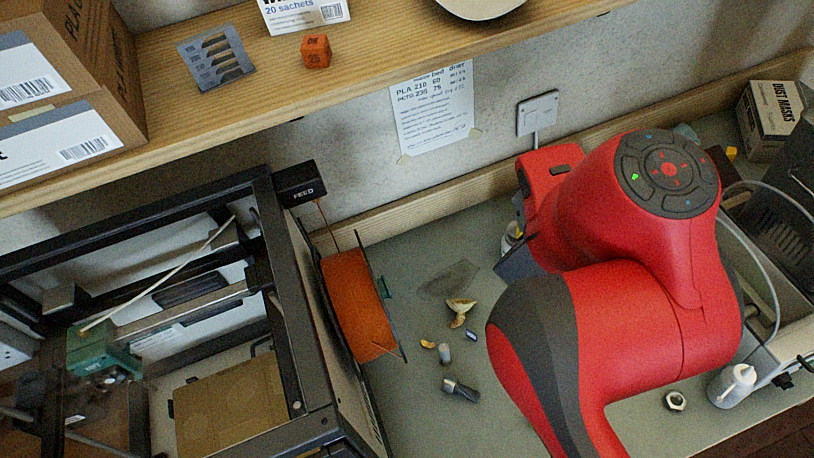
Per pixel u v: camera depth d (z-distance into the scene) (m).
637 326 0.333
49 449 0.572
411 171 1.018
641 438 0.837
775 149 1.096
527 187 0.484
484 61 0.879
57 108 0.458
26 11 0.395
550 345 0.321
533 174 0.483
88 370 0.627
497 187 1.129
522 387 0.337
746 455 1.602
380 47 0.572
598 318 0.333
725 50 1.103
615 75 1.031
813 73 1.307
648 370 0.337
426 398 0.910
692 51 1.065
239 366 0.849
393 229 1.102
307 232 1.038
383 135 0.919
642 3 0.915
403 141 0.945
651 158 0.336
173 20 0.645
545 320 0.328
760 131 1.088
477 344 0.958
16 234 0.790
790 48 1.188
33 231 0.797
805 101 1.107
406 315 1.008
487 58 0.877
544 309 0.333
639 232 0.340
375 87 0.555
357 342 0.657
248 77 0.565
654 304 0.339
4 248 0.801
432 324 0.991
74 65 0.430
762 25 1.087
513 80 0.938
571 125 1.098
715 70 1.143
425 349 0.963
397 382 0.932
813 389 0.852
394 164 0.985
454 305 0.963
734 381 0.783
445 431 0.875
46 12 0.401
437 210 1.110
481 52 0.573
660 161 0.336
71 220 0.808
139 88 0.564
